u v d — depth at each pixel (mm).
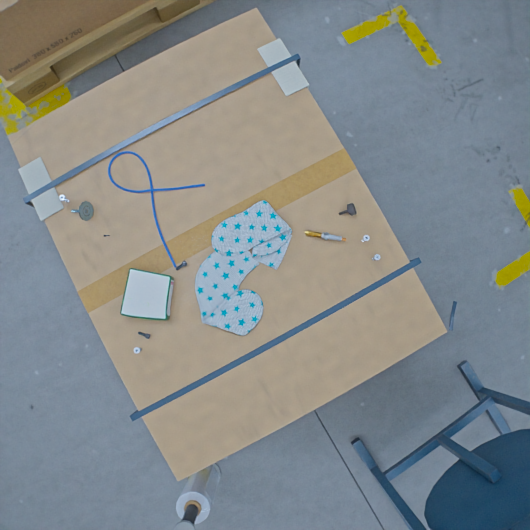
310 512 1369
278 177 912
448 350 1422
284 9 1528
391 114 1495
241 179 911
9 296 1423
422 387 1410
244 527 1362
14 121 1480
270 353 879
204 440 862
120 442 1384
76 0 1209
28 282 1428
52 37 1288
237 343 881
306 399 872
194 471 856
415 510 1372
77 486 1368
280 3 1531
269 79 932
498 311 1436
